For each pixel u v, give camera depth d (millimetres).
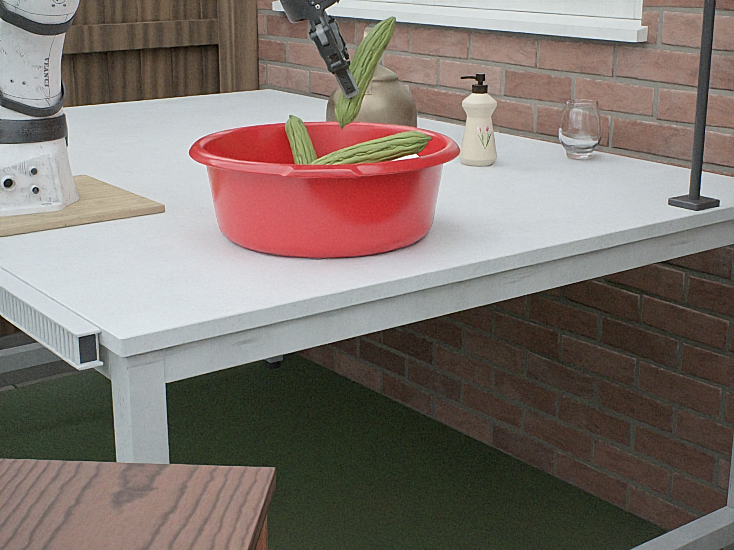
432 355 3136
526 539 2552
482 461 2931
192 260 1603
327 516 2654
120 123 2770
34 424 3153
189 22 3479
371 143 1571
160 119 2830
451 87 2891
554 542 2540
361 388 3403
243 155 1823
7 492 1027
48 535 954
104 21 3356
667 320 2478
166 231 1760
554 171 2206
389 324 1542
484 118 2235
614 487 2688
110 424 3153
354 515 2658
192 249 1659
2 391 3382
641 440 2598
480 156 2241
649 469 2591
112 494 1023
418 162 1571
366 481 2824
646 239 1824
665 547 2072
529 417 2873
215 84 3625
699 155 1893
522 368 2864
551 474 2849
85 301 1424
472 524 2618
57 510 995
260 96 3233
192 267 1570
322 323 1474
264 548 1041
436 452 2982
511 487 2793
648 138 2435
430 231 1760
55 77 1833
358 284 1493
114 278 1519
